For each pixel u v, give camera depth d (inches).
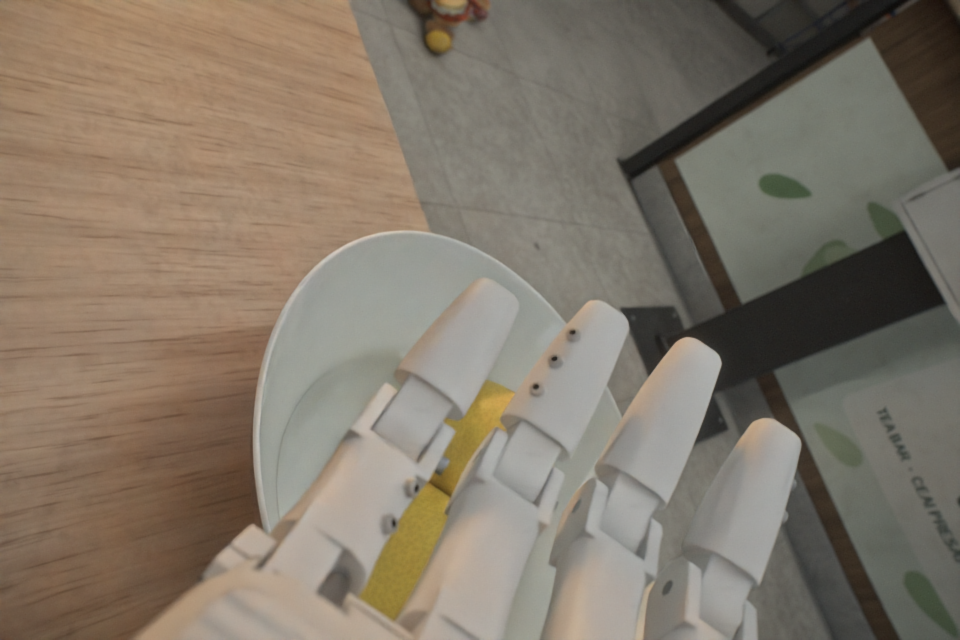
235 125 13.76
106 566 8.88
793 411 94.97
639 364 85.21
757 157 97.40
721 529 4.69
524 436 4.60
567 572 4.21
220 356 11.34
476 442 10.17
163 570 9.34
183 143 12.65
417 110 73.71
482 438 10.17
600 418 12.44
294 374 9.37
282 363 8.83
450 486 10.39
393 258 10.42
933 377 84.32
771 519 4.77
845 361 90.62
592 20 130.51
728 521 4.71
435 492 10.14
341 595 3.10
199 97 13.39
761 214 97.22
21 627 8.07
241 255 12.51
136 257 11.02
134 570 9.09
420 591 3.56
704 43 195.78
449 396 4.36
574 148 99.10
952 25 82.88
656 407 4.98
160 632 2.08
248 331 11.93
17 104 10.70
